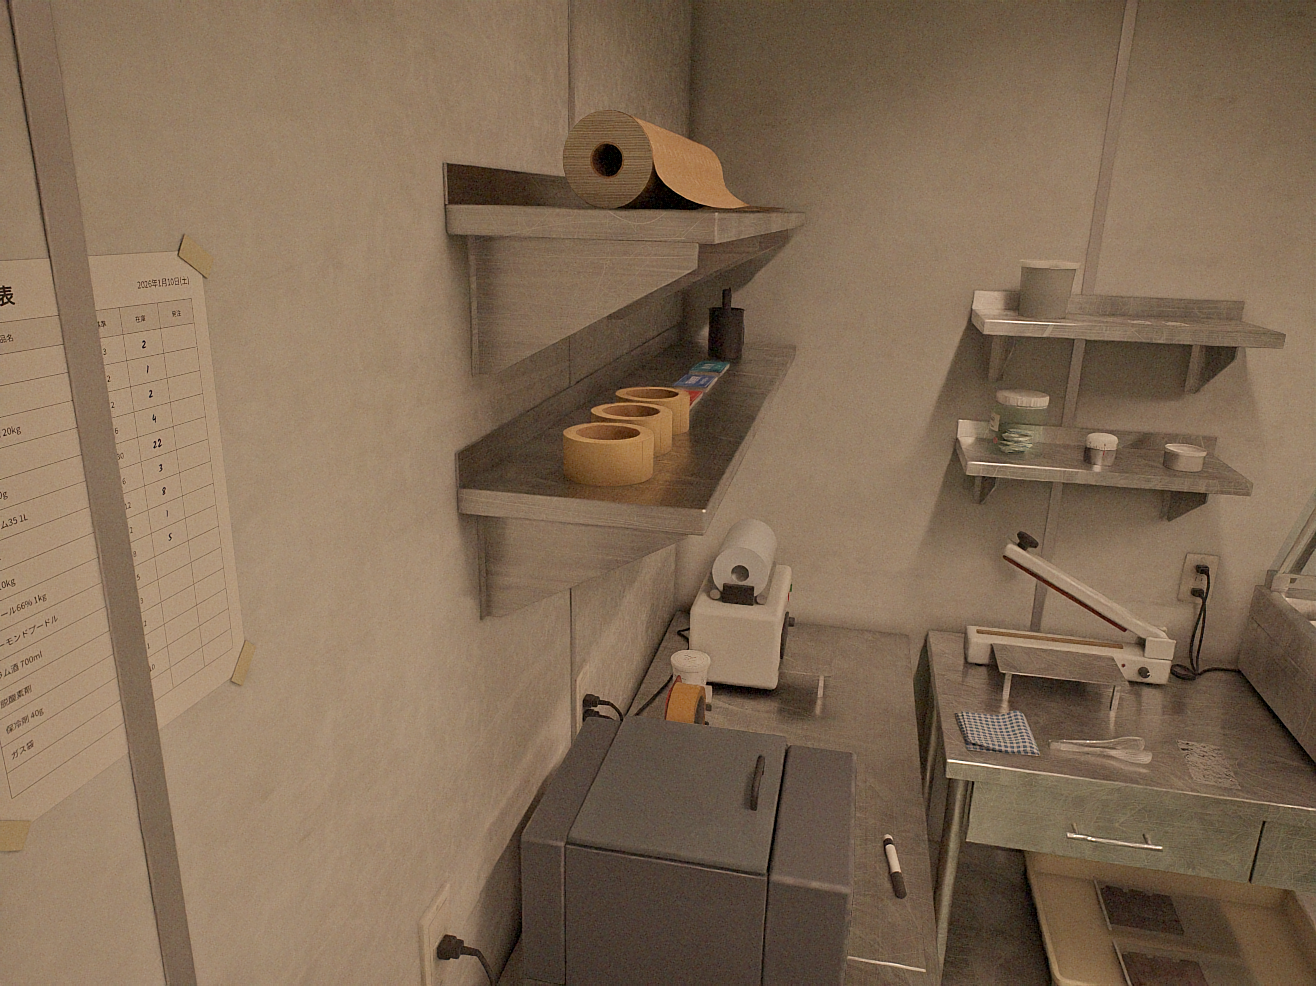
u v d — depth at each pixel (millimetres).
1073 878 2366
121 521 555
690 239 905
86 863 554
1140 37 1920
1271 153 1930
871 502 2309
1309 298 1989
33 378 489
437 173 925
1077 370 2122
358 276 797
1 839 493
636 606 2023
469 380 1044
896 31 2008
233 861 694
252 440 674
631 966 1183
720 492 1083
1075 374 2126
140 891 600
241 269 646
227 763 677
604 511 1004
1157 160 1976
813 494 2333
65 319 504
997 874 2379
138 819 593
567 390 1392
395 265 858
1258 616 2080
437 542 998
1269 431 2078
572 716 1578
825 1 2020
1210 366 1984
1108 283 2061
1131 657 2092
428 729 1015
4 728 490
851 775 1306
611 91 1501
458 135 964
